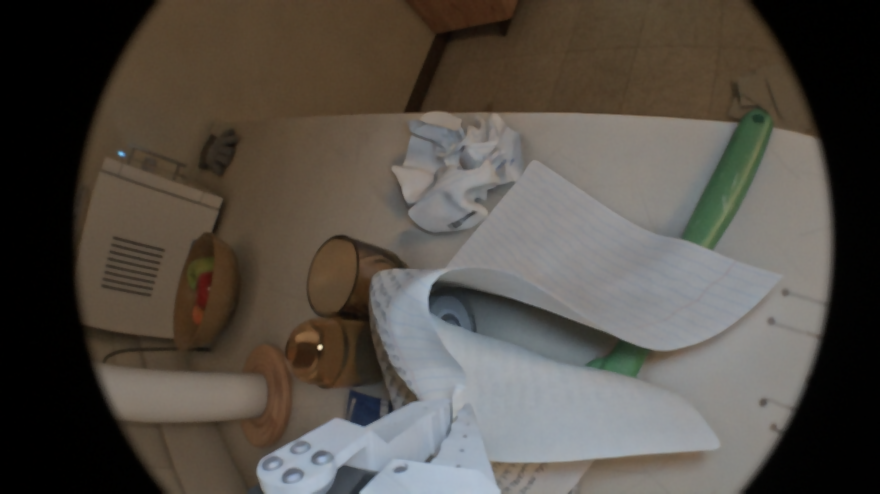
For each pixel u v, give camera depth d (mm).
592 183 275
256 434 447
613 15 1321
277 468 84
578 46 1387
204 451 482
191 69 1051
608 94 1252
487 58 1692
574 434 137
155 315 708
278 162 660
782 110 853
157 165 1049
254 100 1248
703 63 1061
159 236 685
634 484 201
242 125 895
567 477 194
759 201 201
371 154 471
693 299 169
